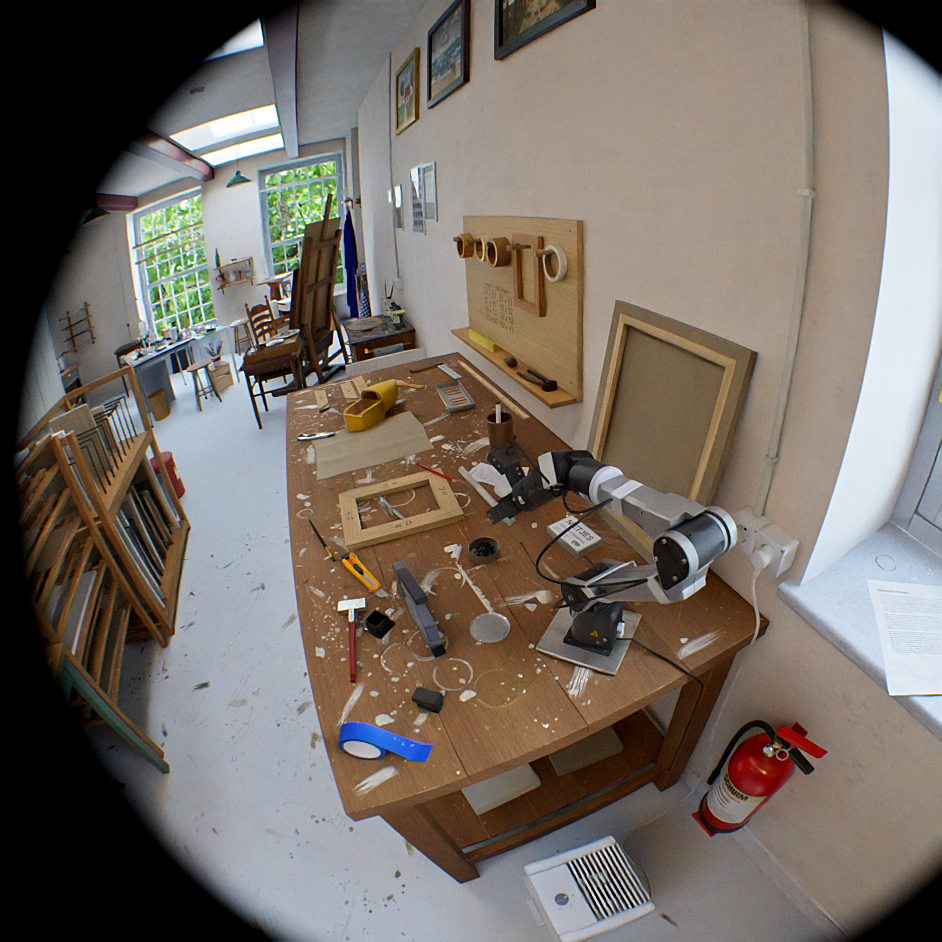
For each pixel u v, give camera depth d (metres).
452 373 2.032
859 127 0.439
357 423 1.589
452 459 1.445
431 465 1.418
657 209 0.866
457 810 1.156
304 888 0.947
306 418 1.729
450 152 1.751
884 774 0.658
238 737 1.404
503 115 1.267
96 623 1.343
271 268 5.983
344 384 1.962
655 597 0.646
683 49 0.619
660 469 1.025
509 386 1.834
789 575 0.837
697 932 0.899
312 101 3.000
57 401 1.587
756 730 1.016
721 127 0.646
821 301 0.625
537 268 1.298
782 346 0.721
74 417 1.449
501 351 1.708
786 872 0.955
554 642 0.872
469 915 0.973
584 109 0.931
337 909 0.911
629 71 0.757
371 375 2.086
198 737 1.350
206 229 4.848
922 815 0.560
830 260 0.583
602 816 1.294
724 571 1.010
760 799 0.824
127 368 1.861
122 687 1.429
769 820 1.018
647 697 0.784
